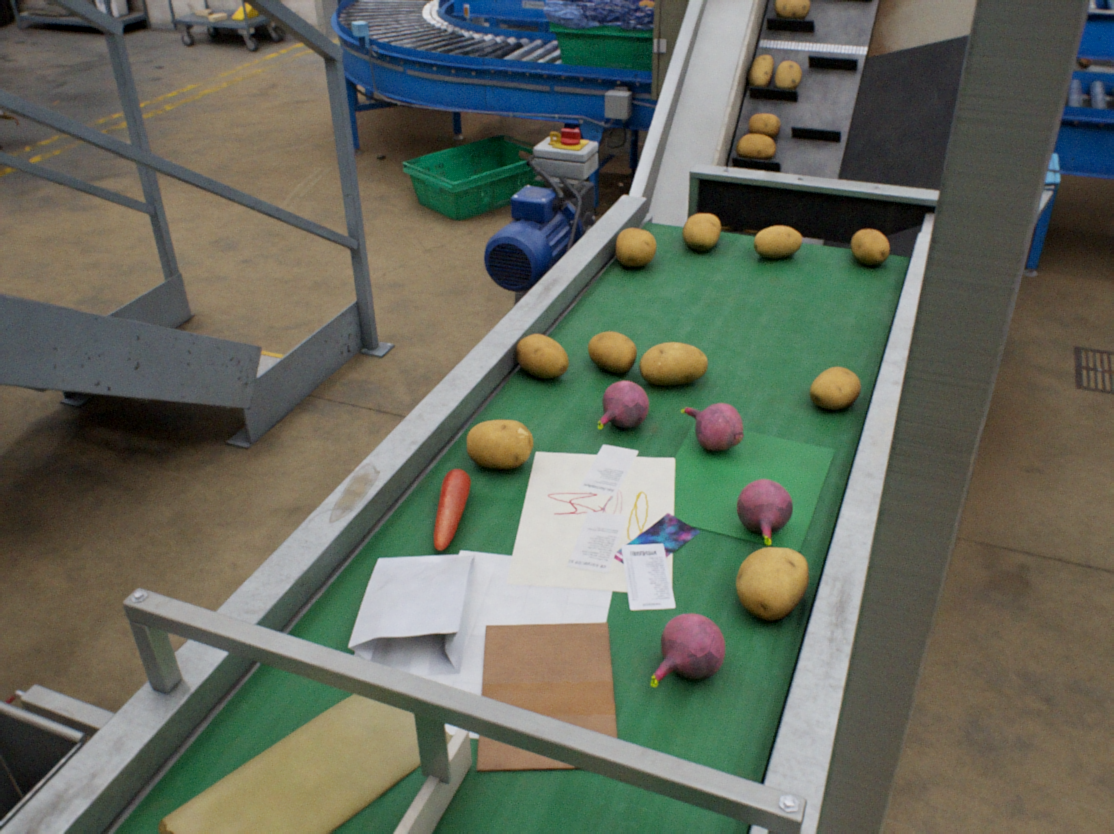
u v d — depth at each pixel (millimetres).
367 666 943
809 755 1001
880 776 616
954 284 447
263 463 2973
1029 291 3838
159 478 2919
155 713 1061
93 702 2216
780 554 1227
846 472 1483
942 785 1997
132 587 2528
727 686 1143
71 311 2319
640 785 851
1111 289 3843
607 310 1939
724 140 2902
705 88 2886
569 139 2253
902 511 516
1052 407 3152
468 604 1260
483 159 4914
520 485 1470
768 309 1930
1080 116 3640
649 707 1119
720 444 1495
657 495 1440
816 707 1051
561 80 4327
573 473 1492
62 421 3188
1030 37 388
